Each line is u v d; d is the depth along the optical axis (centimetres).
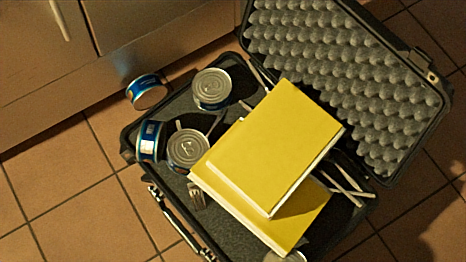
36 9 124.2
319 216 139.9
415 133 129.2
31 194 153.6
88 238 148.8
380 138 136.0
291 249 132.8
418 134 130.2
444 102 120.2
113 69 154.2
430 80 120.0
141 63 159.0
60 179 155.5
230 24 168.6
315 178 139.8
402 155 134.0
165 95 164.1
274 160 135.3
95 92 157.2
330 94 144.6
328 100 144.3
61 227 149.9
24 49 130.8
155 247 148.1
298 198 136.3
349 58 133.2
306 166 135.6
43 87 144.2
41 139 160.3
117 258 146.7
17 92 140.0
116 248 147.8
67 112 156.9
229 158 134.1
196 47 167.8
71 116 163.4
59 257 146.6
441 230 150.9
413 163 158.7
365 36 129.4
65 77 145.9
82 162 157.6
